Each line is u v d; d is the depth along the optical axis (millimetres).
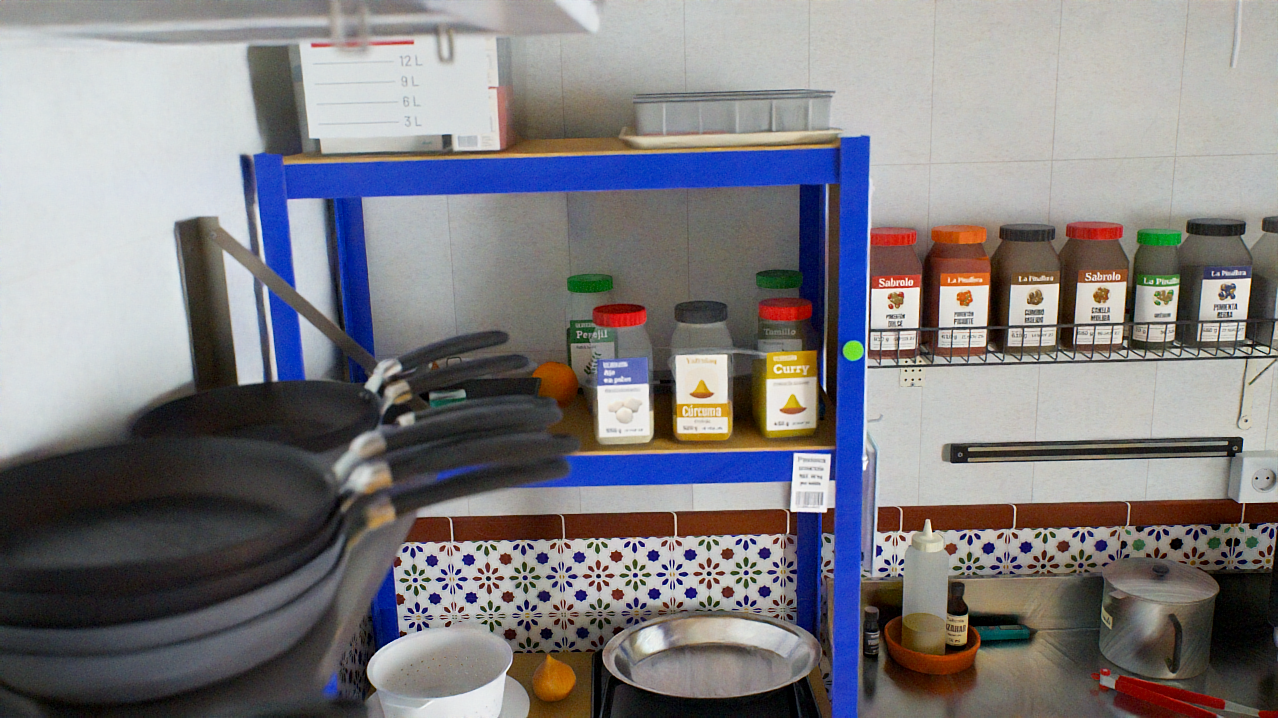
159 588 724
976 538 2009
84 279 1061
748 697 1810
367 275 1890
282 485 950
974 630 1942
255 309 1519
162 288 1231
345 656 1906
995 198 1864
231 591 755
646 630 1962
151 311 1202
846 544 1580
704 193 1868
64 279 1025
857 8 1793
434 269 1905
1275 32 1794
